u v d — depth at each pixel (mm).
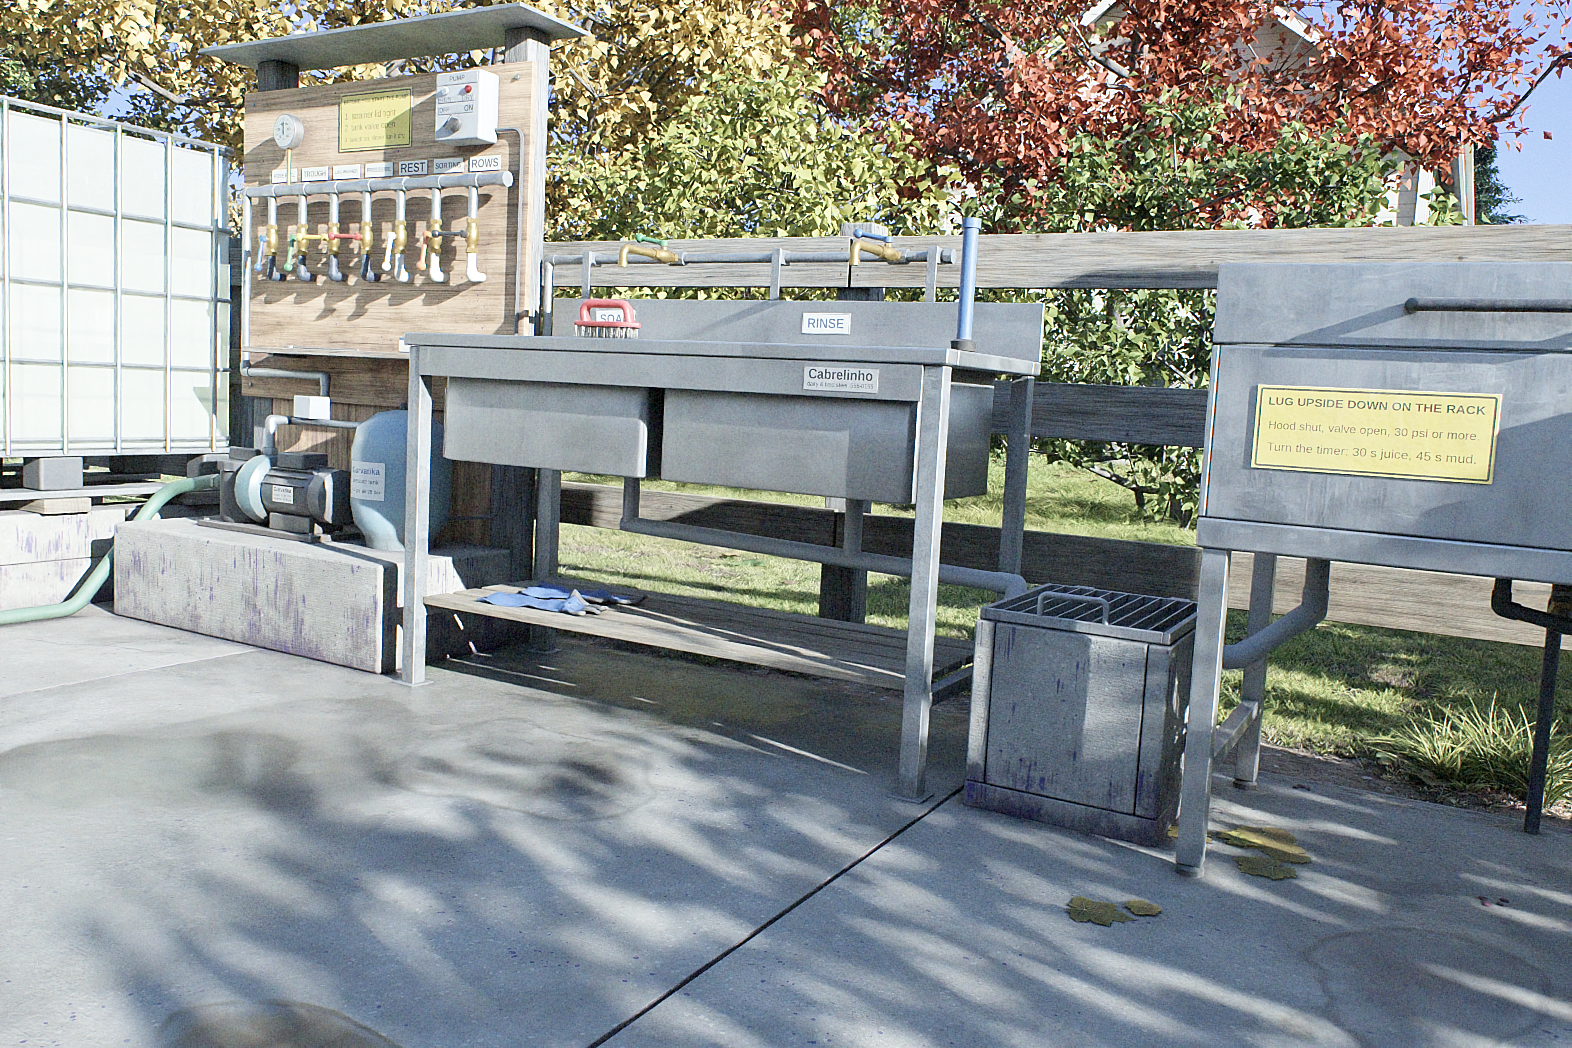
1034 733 2226
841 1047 1423
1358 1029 1530
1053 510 8146
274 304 3846
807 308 2966
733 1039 1428
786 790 2333
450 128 3313
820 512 3444
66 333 3581
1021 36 17413
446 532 3558
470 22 3301
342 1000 1470
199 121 13937
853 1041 1438
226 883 1783
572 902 1781
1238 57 13839
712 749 2573
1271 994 1611
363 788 2219
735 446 2523
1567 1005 1624
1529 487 1727
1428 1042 1507
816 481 2433
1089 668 2169
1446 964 1728
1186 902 1899
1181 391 2935
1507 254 2586
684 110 9271
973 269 2364
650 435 2663
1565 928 1876
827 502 3460
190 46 12031
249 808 2089
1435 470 1781
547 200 13598
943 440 2267
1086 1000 1568
